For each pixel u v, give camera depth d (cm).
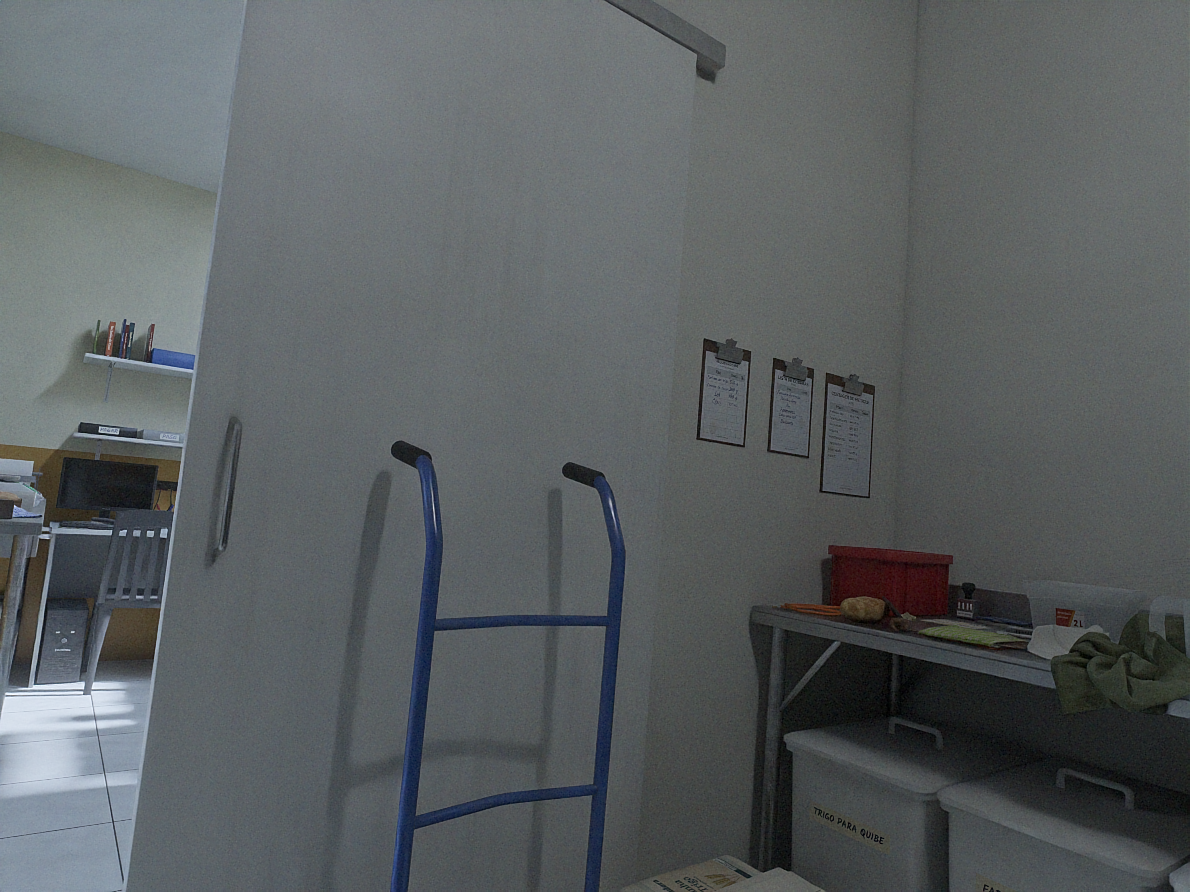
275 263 118.6
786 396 196.6
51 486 406.9
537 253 147.5
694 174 179.6
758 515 189.5
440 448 134.3
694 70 174.3
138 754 283.9
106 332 423.6
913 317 228.1
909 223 233.2
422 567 131.6
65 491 395.7
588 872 123.0
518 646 142.5
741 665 184.4
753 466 189.0
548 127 149.9
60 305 411.5
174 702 108.7
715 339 182.3
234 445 110.3
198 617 110.8
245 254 116.0
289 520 118.8
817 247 206.6
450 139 137.1
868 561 189.5
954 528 209.8
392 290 129.8
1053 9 205.3
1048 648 141.9
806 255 203.7
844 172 214.9
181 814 108.8
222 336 113.8
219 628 112.4
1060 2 204.0
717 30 185.7
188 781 109.5
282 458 118.4
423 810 130.5
